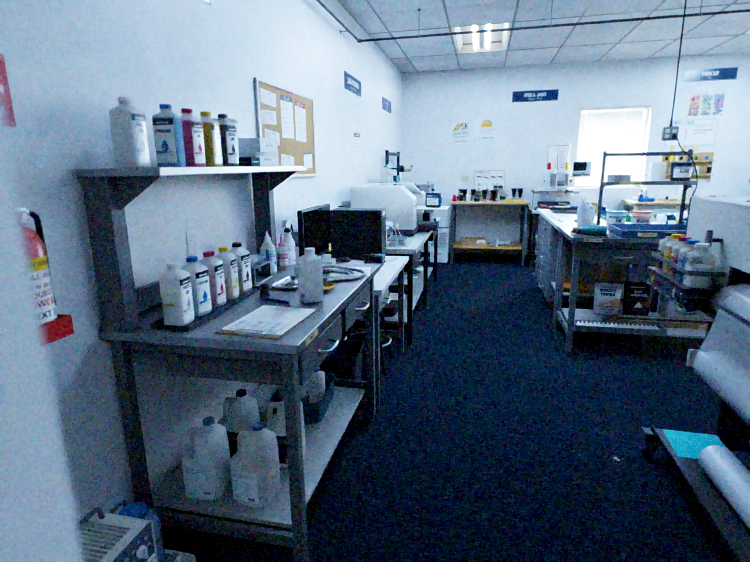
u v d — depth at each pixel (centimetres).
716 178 640.4
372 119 528.6
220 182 226.3
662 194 659.7
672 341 381.1
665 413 272.5
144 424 180.4
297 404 150.0
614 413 273.4
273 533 163.7
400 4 402.0
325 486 215.0
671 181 351.0
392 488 212.9
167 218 189.0
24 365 25.6
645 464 227.0
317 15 346.0
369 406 266.9
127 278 152.8
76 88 144.6
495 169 702.7
